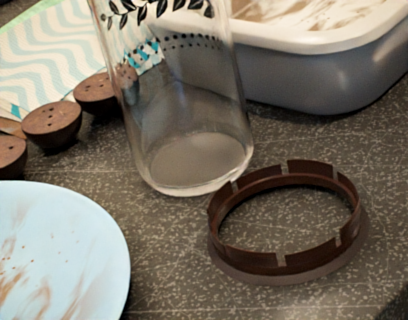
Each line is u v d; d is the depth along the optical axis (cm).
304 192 46.0
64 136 53.4
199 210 46.6
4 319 41.7
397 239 41.5
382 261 40.4
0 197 48.7
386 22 46.8
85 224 44.9
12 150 52.0
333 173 46.8
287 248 42.6
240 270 41.4
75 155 53.8
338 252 40.7
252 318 39.2
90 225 44.6
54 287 42.7
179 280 42.3
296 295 39.8
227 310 39.9
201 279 42.0
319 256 40.2
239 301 40.2
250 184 46.0
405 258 40.3
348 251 41.1
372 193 44.7
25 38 65.4
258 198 46.4
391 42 50.1
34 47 64.2
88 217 45.1
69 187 51.0
